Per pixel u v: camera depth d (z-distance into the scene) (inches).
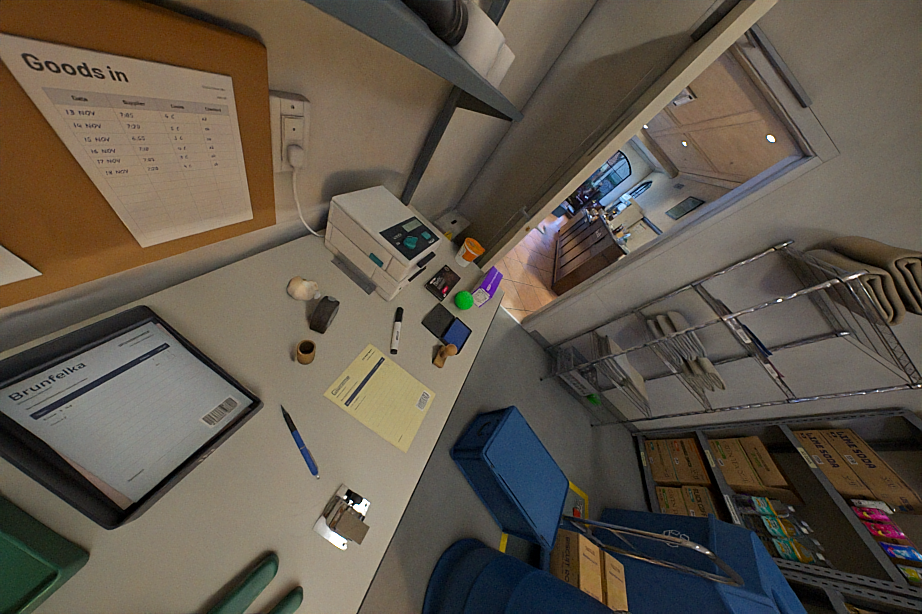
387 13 5.04
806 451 57.83
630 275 62.55
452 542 40.11
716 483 72.72
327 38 11.61
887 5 26.64
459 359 24.54
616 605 37.85
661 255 56.31
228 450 11.62
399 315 22.25
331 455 14.13
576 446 73.43
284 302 17.34
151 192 9.11
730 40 18.74
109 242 9.13
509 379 71.97
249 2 8.47
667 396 80.55
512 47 27.31
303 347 15.58
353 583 11.60
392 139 22.77
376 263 19.87
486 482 43.62
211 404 11.99
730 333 59.28
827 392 56.51
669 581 41.65
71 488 8.02
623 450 88.34
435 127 25.62
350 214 18.05
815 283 44.51
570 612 22.18
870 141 33.12
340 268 21.81
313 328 17.07
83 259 8.78
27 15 4.81
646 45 37.88
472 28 12.00
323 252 21.75
